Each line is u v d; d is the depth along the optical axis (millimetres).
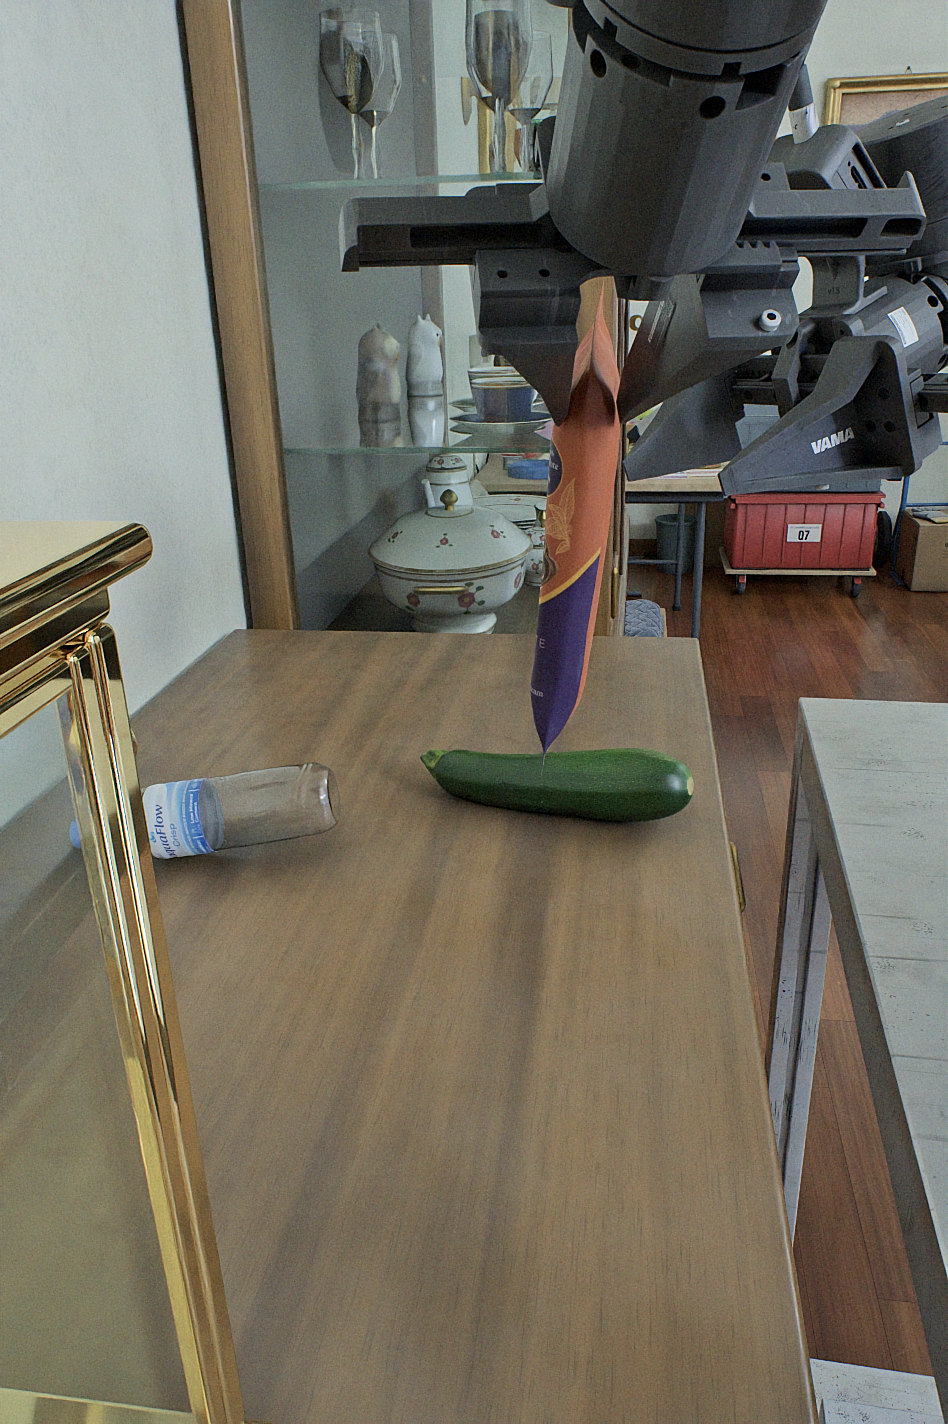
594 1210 430
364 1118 480
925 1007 506
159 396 1003
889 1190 1537
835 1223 1486
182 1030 541
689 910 630
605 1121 475
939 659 3609
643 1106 483
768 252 304
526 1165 452
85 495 873
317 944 608
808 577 4617
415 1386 363
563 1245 414
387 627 1491
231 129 1035
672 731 878
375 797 780
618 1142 463
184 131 1040
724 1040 523
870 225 308
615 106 245
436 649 1089
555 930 615
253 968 588
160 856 686
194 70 1020
